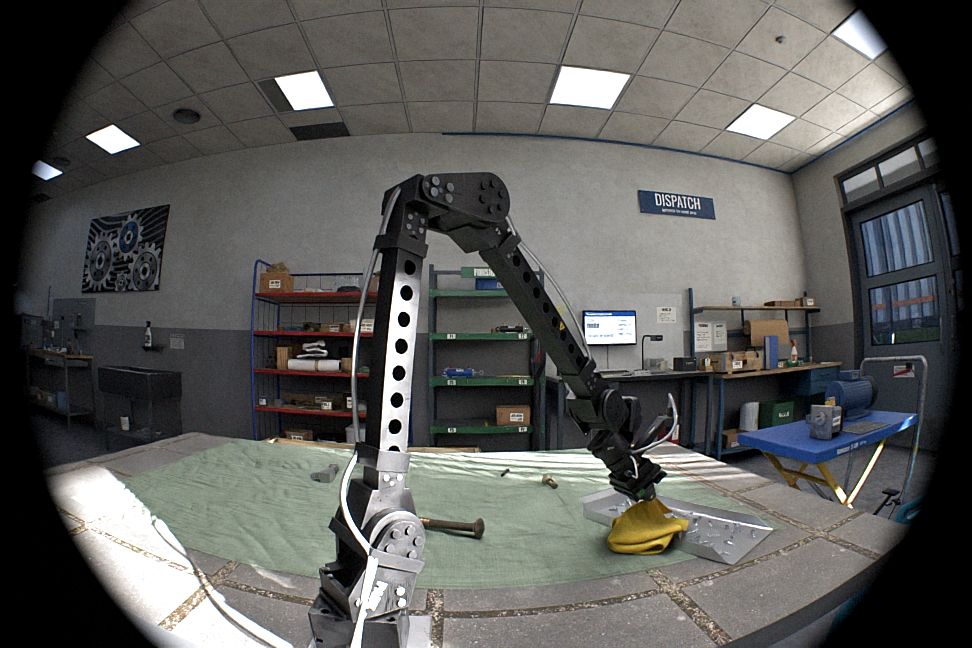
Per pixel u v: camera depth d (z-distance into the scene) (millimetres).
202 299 3668
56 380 3388
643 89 3059
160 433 3129
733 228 4043
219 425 3553
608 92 3161
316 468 1151
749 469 3127
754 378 3891
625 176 4021
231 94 2814
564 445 3727
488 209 496
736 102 2991
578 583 539
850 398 1315
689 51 2448
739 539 584
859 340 3174
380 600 348
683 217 4015
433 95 3283
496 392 3745
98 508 496
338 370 3139
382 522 375
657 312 3863
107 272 3579
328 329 3198
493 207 499
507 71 2950
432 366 3292
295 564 550
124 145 3067
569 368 639
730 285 3973
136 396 2828
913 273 2411
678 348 3841
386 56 2690
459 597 509
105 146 2935
